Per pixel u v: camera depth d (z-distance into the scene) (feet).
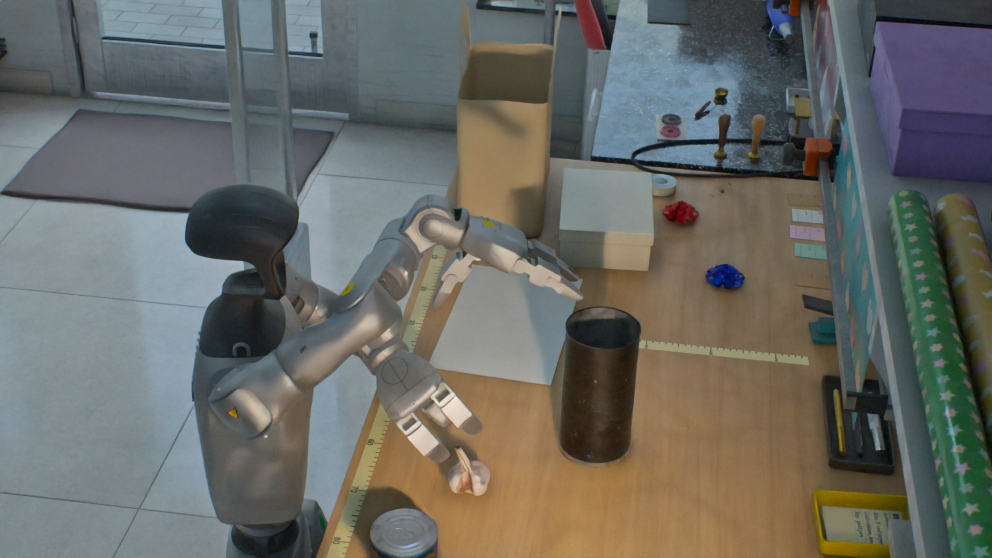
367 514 6.034
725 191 8.564
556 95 15.308
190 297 12.706
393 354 6.041
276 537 6.409
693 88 9.821
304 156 15.004
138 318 12.401
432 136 15.557
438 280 7.627
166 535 10.086
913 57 4.694
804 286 7.670
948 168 4.459
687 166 8.859
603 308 6.271
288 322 6.007
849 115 4.920
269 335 5.826
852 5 5.748
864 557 5.884
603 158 8.912
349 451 10.932
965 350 3.678
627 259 7.732
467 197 7.913
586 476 6.282
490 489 6.192
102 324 12.308
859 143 4.685
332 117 15.865
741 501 6.168
